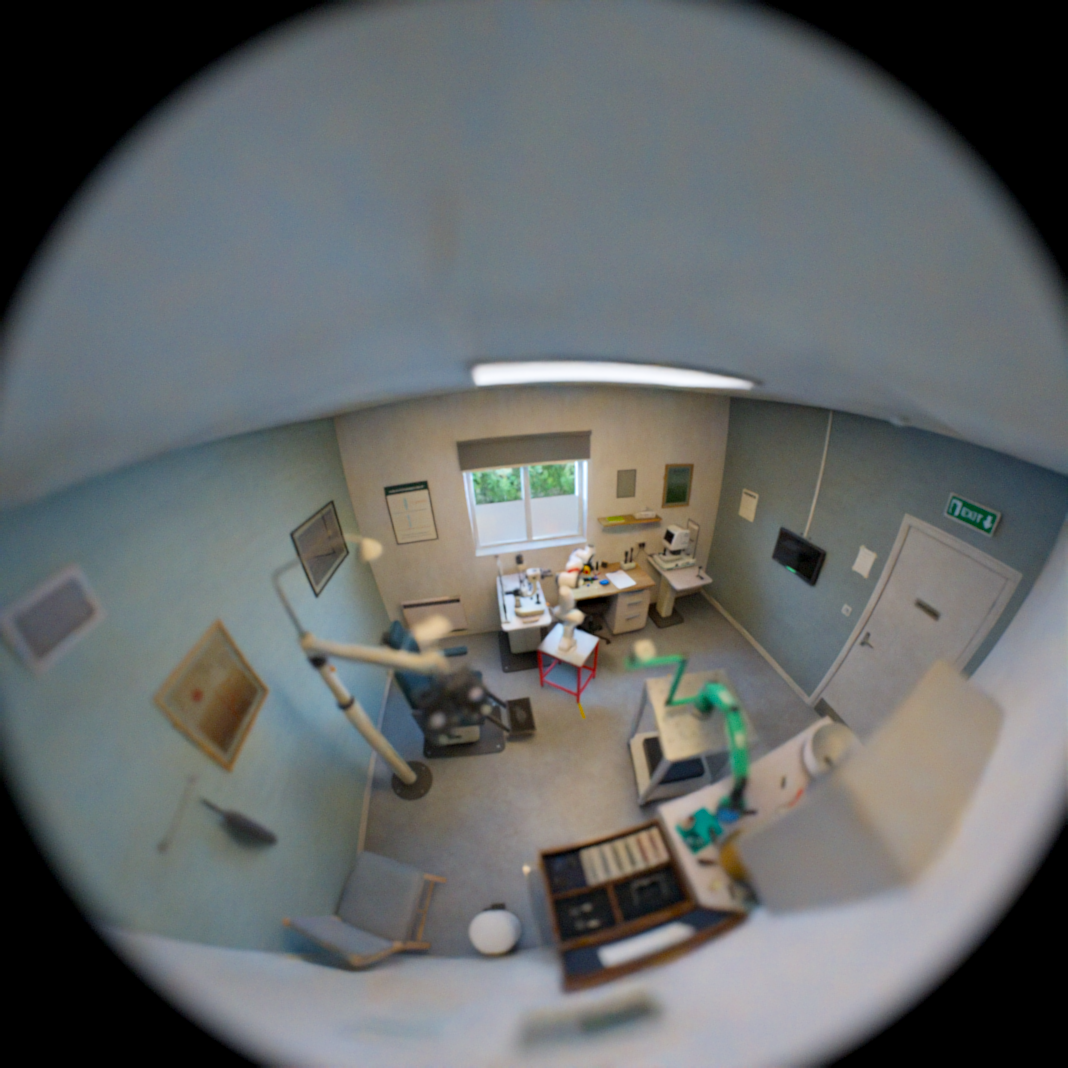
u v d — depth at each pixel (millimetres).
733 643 3131
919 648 1130
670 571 3229
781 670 2573
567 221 139
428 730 1168
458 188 95
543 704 2694
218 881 362
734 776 889
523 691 2844
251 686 1036
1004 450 439
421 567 3124
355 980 312
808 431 2005
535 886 1260
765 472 2641
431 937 892
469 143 63
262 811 777
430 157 70
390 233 125
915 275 71
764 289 199
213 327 142
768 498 2663
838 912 184
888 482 1353
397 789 1849
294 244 99
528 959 694
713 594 3806
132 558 502
